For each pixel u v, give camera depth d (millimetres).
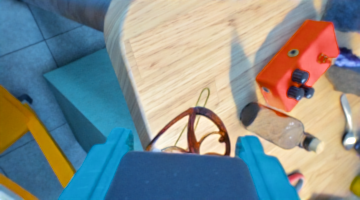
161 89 325
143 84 310
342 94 547
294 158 528
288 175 535
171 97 336
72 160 1332
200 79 352
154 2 289
